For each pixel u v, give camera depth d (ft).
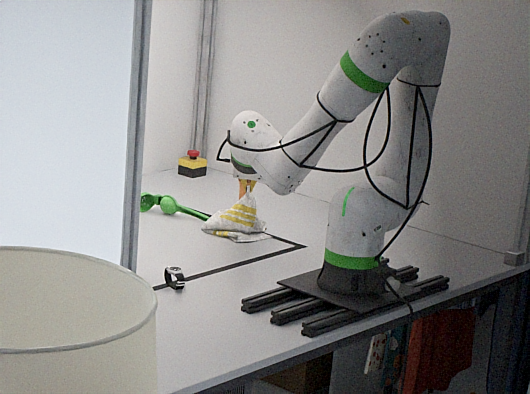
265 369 9.045
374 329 9.865
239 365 8.818
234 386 8.853
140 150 7.544
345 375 14.399
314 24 12.547
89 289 4.880
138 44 7.297
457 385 14.518
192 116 13.864
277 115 13.116
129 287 4.709
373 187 9.687
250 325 9.542
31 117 8.078
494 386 11.593
